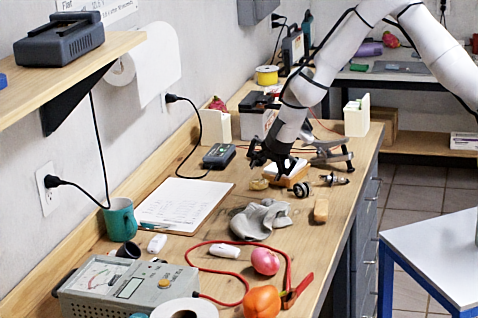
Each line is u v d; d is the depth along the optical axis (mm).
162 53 1924
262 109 2376
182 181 2167
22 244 1585
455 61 1603
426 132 4120
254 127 2409
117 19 1934
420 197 3919
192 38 2462
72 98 1583
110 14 1894
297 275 1663
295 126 1877
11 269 1548
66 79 1277
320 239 1806
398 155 4309
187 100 2256
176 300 1198
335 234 1823
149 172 2156
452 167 4233
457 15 3868
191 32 2450
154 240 1809
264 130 2405
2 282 1518
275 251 1763
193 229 1890
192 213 1973
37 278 1612
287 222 1880
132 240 1867
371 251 2501
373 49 3741
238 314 1539
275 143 1922
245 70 3040
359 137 2400
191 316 1174
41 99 1206
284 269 1691
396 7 1647
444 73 1616
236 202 2026
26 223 1596
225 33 2775
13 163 1536
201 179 2182
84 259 1792
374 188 2459
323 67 1758
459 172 4170
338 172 2160
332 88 4270
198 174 2217
